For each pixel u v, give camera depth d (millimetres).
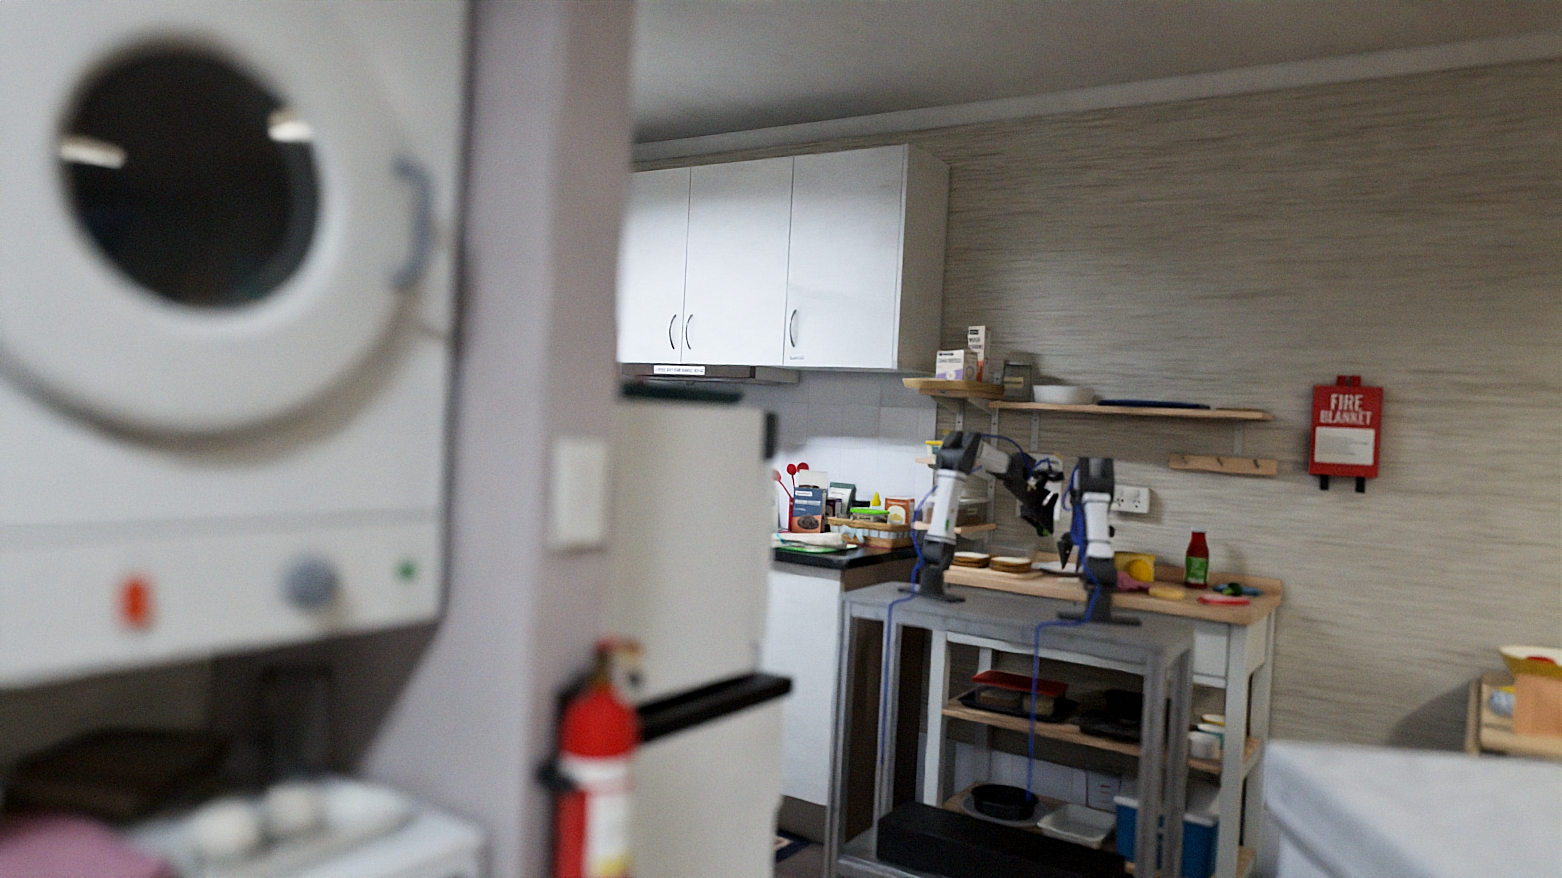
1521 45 2781
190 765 1220
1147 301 3326
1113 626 2614
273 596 1050
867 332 3504
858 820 3389
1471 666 2847
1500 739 2148
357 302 1070
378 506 1149
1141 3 2703
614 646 1191
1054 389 3322
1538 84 2789
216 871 997
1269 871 3101
